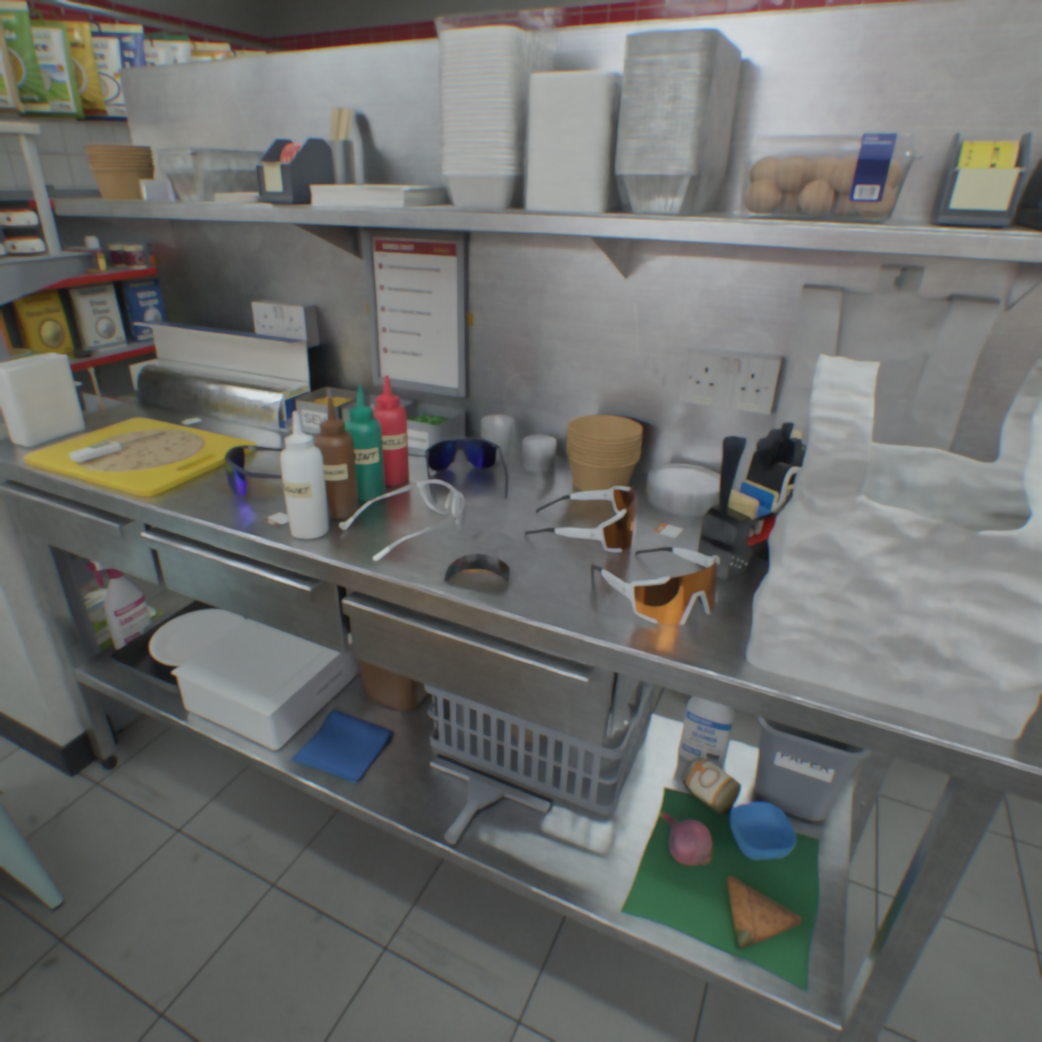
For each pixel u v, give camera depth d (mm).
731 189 1012
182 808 1654
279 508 1114
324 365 1509
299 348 1446
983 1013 1255
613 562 970
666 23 963
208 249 1527
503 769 1314
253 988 1284
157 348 1650
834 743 1257
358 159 1269
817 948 1021
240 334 1477
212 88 1350
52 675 1632
